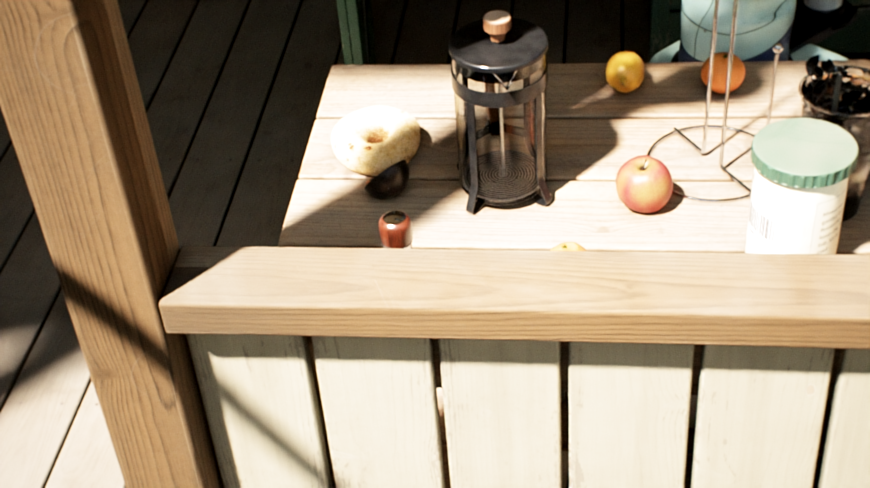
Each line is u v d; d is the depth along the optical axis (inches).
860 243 56.26
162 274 50.12
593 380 51.74
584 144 63.17
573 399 52.53
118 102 45.36
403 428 54.62
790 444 52.87
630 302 47.88
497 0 143.55
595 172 61.40
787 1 68.86
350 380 53.12
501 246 57.72
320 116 66.66
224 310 49.41
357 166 61.75
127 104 46.22
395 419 54.32
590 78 67.55
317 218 60.06
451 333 49.00
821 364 49.97
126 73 46.10
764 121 63.61
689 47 70.47
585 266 49.57
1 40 42.73
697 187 59.97
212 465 57.15
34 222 118.07
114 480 94.13
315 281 49.93
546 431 53.86
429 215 59.69
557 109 65.59
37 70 43.32
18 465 95.90
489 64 54.72
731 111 64.41
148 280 48.87
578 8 140.97
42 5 41.74
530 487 56.16
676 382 51.35
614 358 50.87
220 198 119.10
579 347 50.69
